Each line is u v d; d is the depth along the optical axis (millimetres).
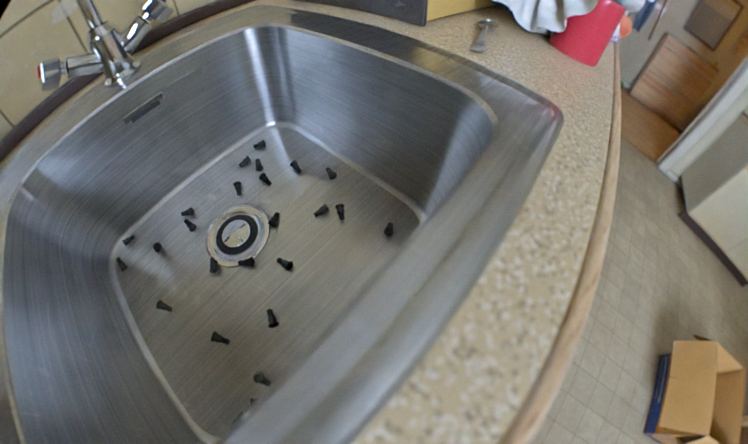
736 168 821
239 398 190
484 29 246
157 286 231
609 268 1079
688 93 1781
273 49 275
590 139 167
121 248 248
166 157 263
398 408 78
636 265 1097
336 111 288
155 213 278
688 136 1259
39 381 67
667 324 923
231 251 261
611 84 249
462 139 203
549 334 93
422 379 84
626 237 1188
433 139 228
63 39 142
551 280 106
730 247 1024
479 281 104
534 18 260
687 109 1897
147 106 210
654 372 803
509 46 251
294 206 295
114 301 203
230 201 294
